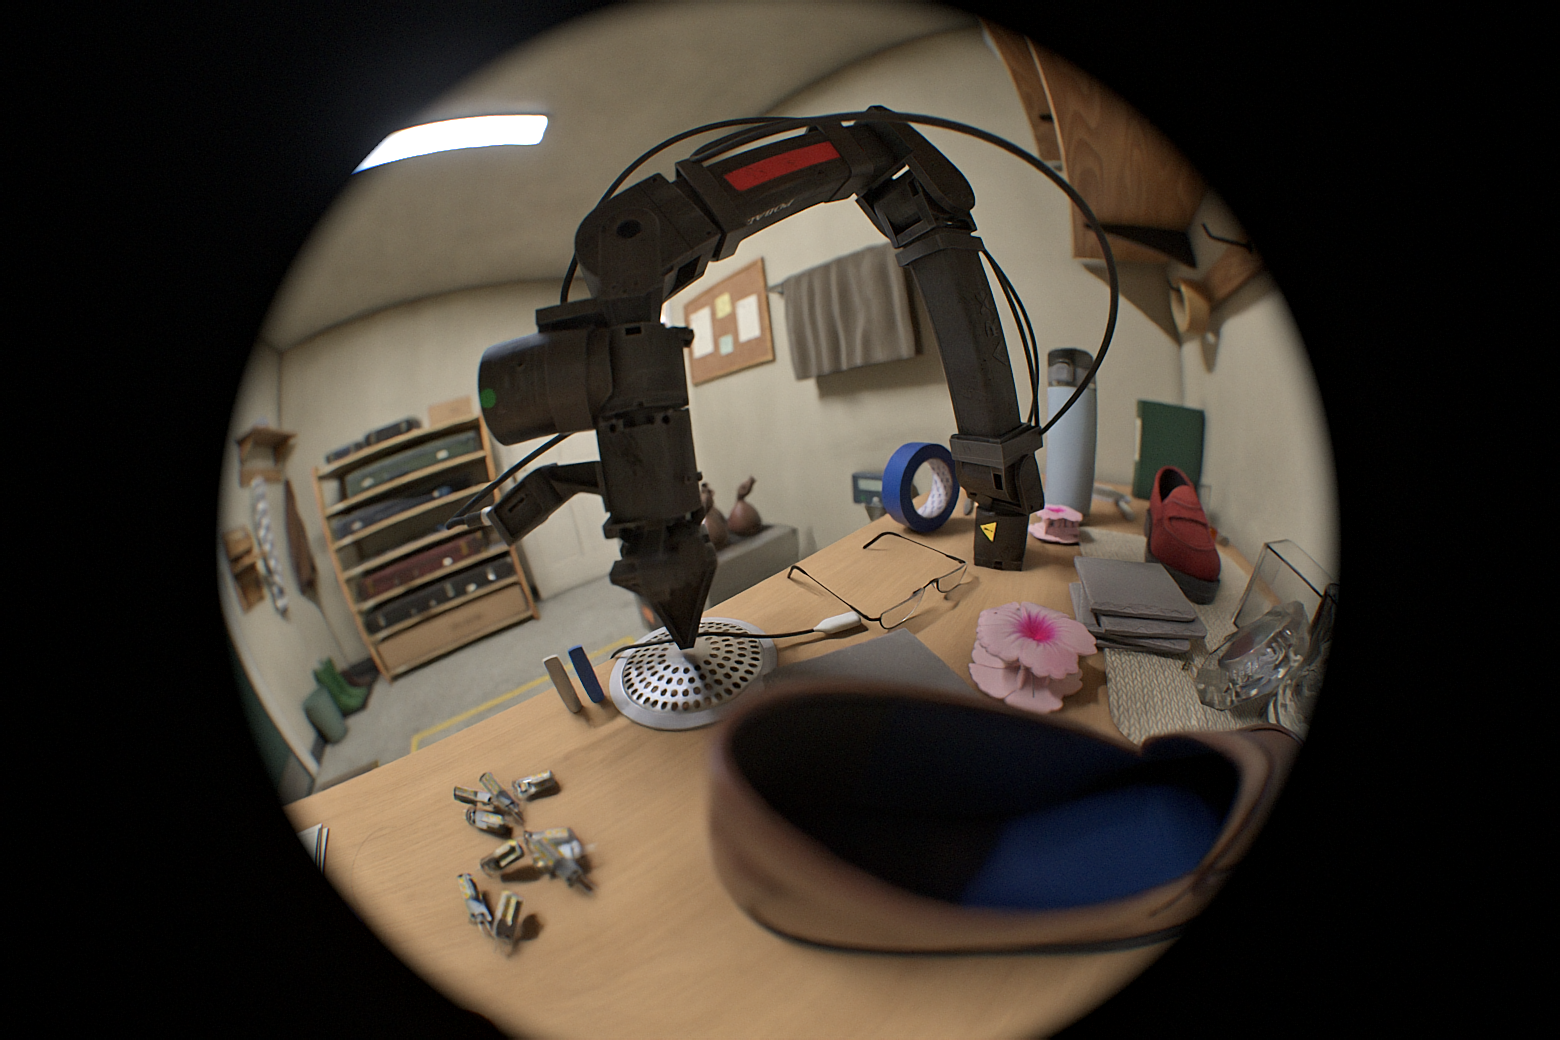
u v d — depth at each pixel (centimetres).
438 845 7.4
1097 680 15.1
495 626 180.3
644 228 11.9
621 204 11.3
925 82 35.9
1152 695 11.6
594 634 184.9
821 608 29.7
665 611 21.1
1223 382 20.7
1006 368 23.6
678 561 12.9
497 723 17.3
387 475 113.1
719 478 182.9
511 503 15.5
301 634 65.2
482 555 170.4
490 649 168.8
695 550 17.6
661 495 17.4
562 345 13.1
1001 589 28.0
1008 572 30.6
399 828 6.8
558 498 16.6
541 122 43.0
